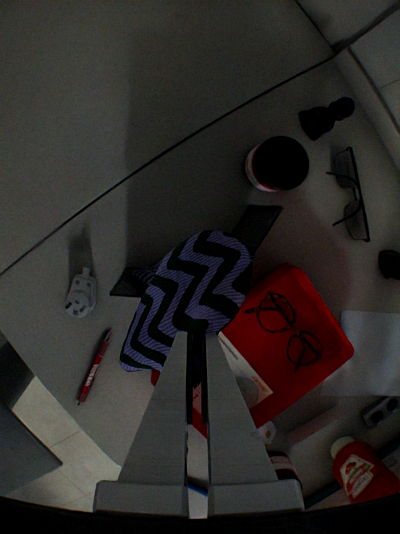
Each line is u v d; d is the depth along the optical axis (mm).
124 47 453
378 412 574
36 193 476
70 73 451
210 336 153
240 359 536
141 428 111
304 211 517
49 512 66
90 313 511
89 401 534
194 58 465
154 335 176
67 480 1546
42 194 477
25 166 468
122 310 515
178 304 174
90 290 489
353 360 565
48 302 503
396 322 562
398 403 580
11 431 599
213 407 119
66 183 478
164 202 496
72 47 444
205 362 140
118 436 549
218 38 463
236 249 176
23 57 438
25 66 441
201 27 457
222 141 490
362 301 549
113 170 482
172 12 449
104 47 449
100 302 510
